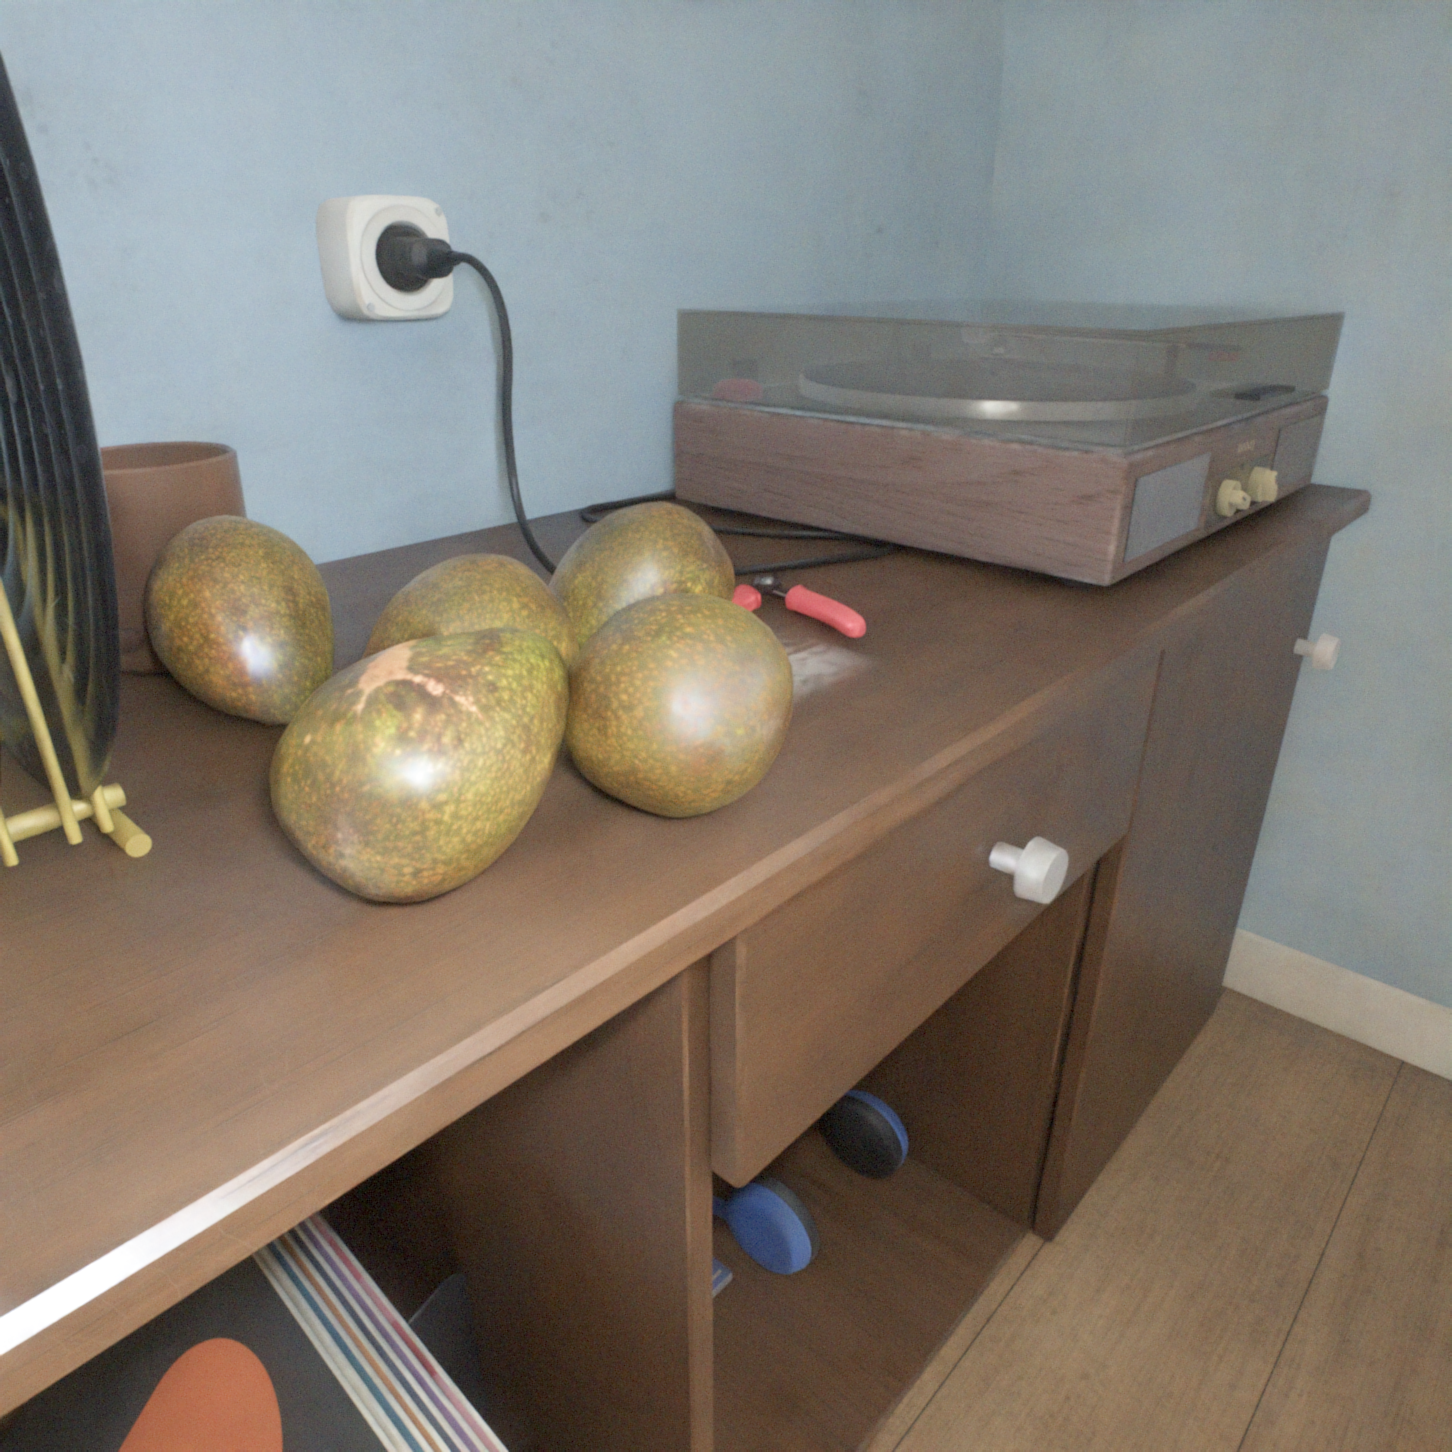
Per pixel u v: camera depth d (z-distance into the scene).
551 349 0.766
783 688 0.323
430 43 0.634
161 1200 0.210
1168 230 1.036
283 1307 0.539
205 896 0.312
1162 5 0.978
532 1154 0.517
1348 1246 0.902
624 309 0.807
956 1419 0.767
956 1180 0.885
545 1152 0.506
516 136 0.696
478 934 0.295
